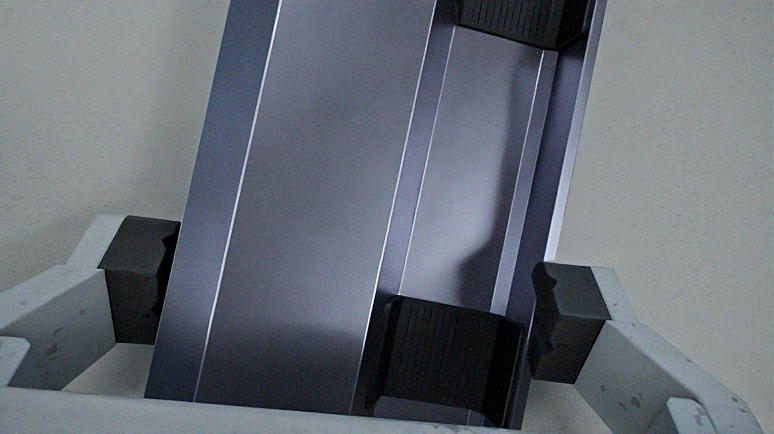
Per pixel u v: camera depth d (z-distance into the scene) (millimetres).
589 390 116
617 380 110
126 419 71
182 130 129
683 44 150
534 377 119
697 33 151
